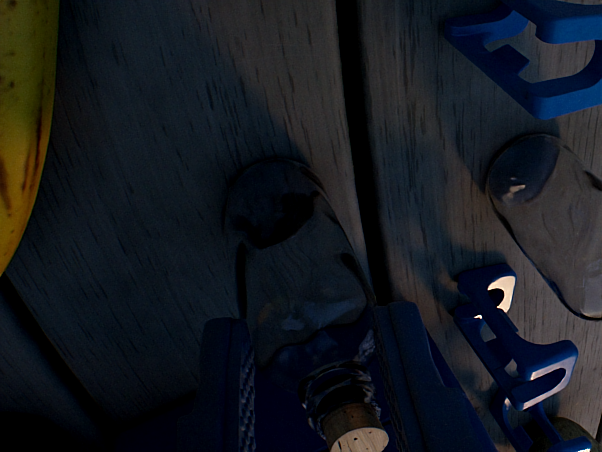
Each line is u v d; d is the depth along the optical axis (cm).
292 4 15.5
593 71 16.6
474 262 27.1
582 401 42.0
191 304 19.5
